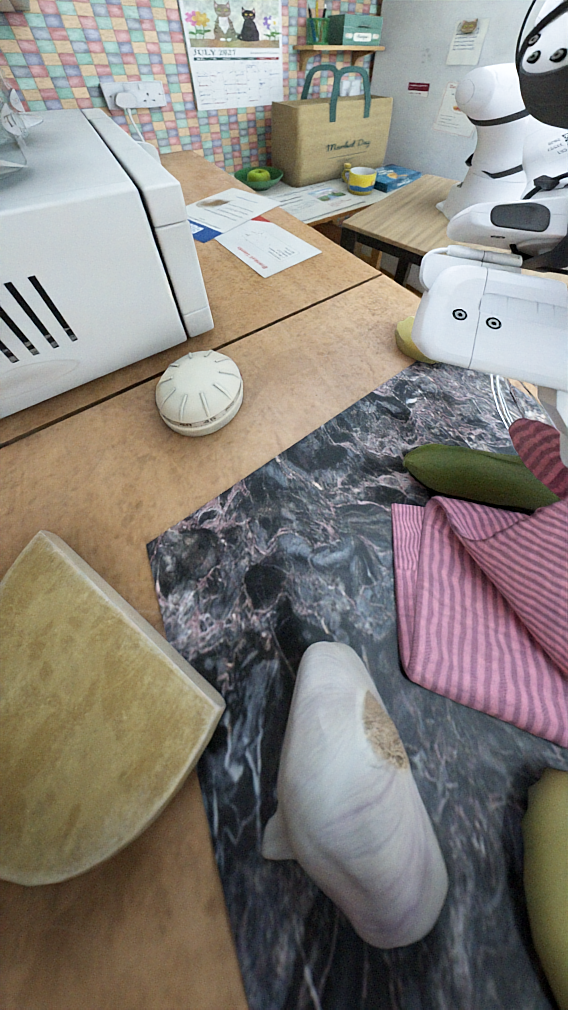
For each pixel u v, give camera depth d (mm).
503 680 163
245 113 1123
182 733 145
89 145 342
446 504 220
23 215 208
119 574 205
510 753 153
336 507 235
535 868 124
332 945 120
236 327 389
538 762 151
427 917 111
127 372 334
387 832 117
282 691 168
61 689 155
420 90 1141
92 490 244
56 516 231
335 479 250
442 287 205
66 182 247
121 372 334
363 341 371
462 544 212
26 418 292
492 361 183
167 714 149
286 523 227
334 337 376
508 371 180
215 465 260
